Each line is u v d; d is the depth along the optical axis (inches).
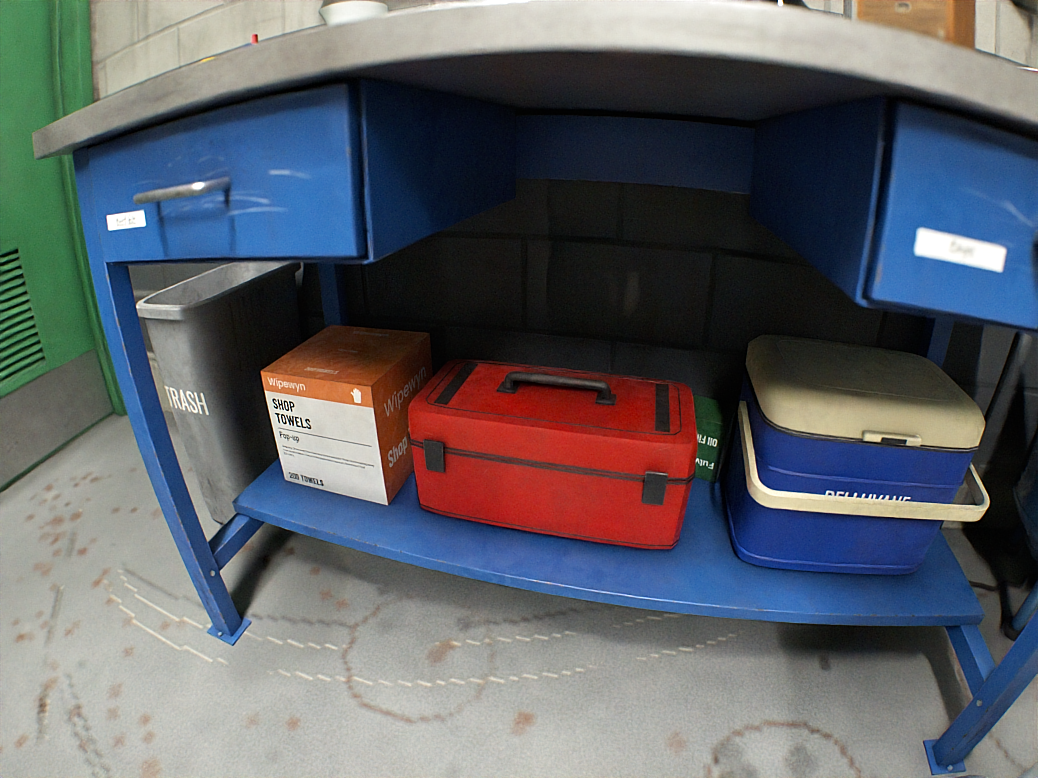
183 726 25.86
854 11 26.70
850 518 26.43
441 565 31.81
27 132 42.52
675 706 29.51
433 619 36.83
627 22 11.33
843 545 27.29
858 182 13.70
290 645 33.49
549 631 35.91
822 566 28.31
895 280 12.86
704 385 43.25
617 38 11.57
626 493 30.43
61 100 45.02
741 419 30.26
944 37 9.47
